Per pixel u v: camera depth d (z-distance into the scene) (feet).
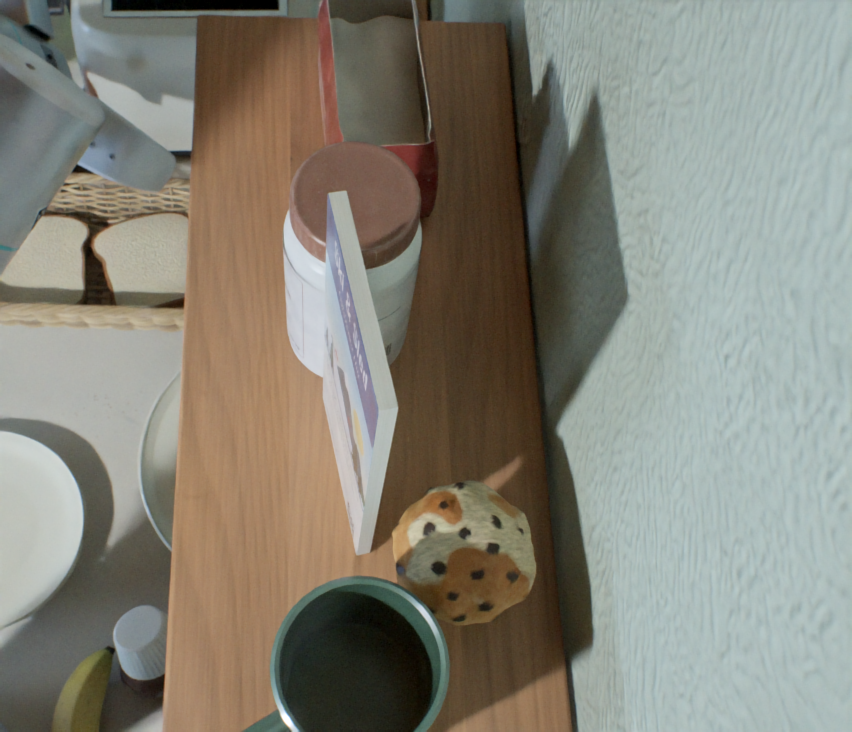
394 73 2.294
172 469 3.315
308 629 1.783
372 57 2.293
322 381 2.107
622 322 1.605
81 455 3.576
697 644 1.308
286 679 1.801
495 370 2.146
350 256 1.409
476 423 2.098
